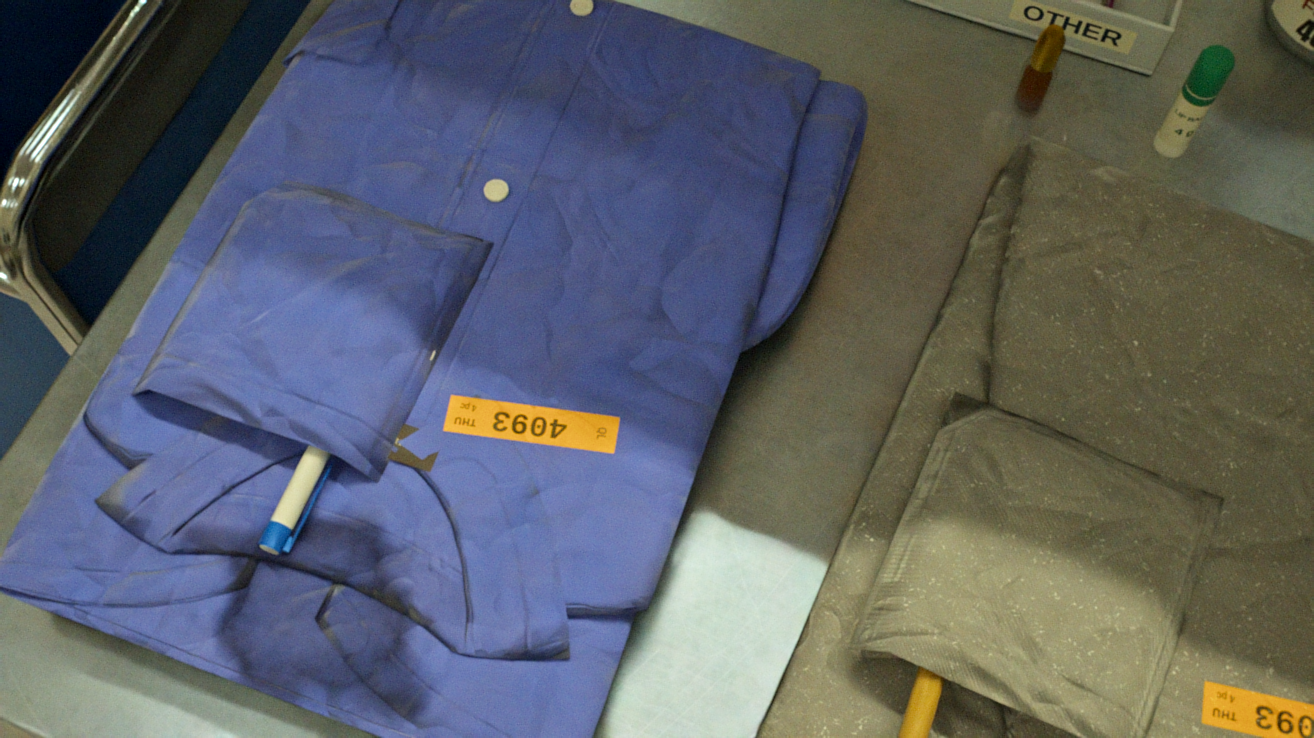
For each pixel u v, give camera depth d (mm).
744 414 629
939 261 663
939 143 691
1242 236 627
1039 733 540
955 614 534
